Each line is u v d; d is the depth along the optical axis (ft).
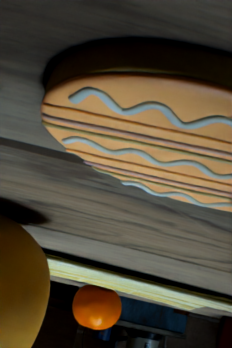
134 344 9.257
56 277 2.434
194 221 0.772
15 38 0.352
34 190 0.800
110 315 2.290
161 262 1.255
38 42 0.352
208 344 10.310
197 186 0.504
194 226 0.804
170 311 8.861
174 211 0.740
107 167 0.509
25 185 0.780
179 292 1.562
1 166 0.700
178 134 0.384
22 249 0.955
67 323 9.130
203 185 0.500
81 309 2.294
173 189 0.539
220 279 1.318
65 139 0.456
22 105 0.474
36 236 1.278
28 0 0.302
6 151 0.626
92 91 0.347
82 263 1.494
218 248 0.931
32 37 0.346
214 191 0.504
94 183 0.687
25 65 0.392
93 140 0.445
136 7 0.287
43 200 0.857
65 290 9.995
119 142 0.436
